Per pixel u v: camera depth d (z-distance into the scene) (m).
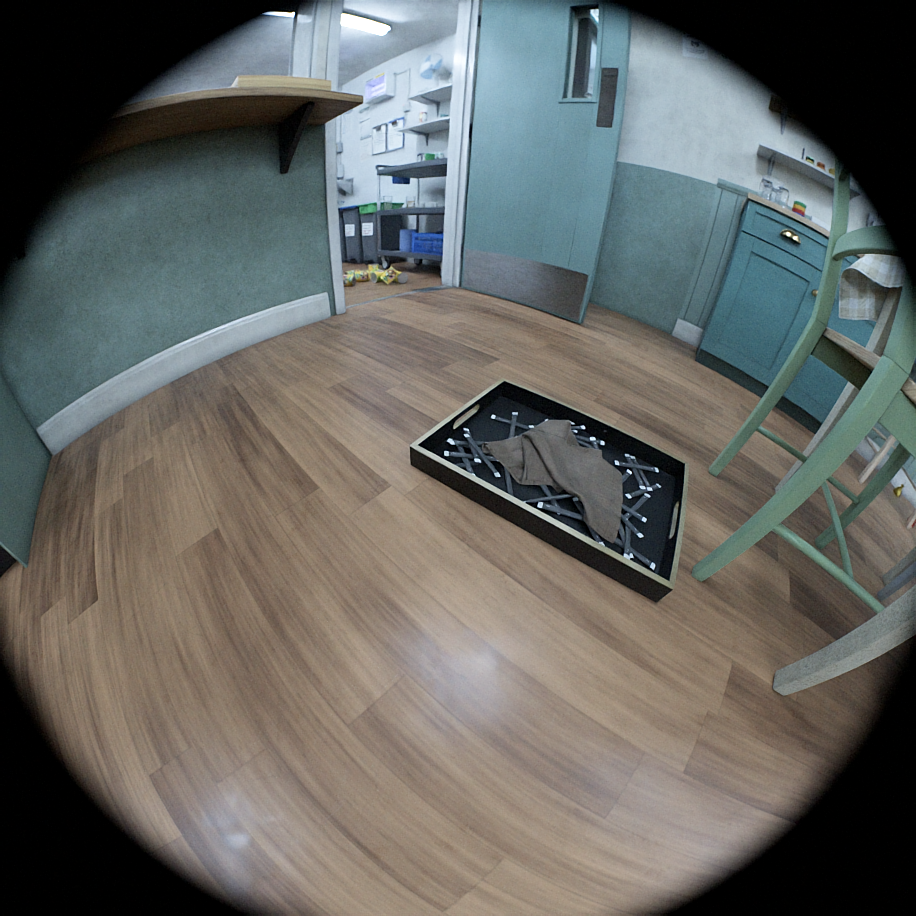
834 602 0.343
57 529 0.359
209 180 0.554
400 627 0.373
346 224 2.378
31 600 0.227
